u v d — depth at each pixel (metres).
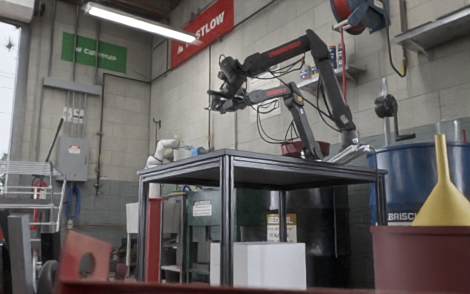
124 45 6.137
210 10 5.030
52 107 5.427
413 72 2.753
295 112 2.037
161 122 5.868
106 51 5.957
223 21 4.760
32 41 5.397
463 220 0.852
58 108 5.469
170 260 4.392
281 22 3.919
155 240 3.805
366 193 2.961
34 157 5.219
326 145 2.842
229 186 1.292
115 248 5.647
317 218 2.597
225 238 1.250
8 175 5.020
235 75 1.573
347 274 2.631
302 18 3.687
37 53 5.314
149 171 1.700
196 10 5.332
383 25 2.972
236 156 1.318
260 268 1.599
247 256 1.571
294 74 3.701
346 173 1.636
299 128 2.051
